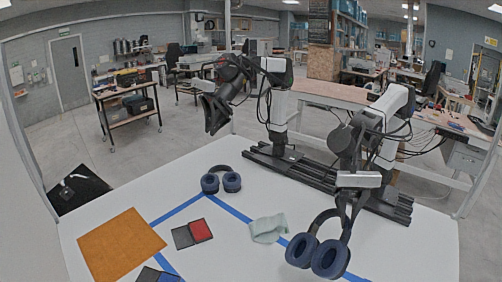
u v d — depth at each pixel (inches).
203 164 41.67
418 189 71.87
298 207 30.86
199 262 22.46
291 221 28.42
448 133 49.84
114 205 30.04
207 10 268.18
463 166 51.12
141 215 28.72
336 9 122.58
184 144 110.65
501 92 125.90
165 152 103.06
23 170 18.37
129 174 85.38
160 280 19.25
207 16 284.24
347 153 17.07
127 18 205.51
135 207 30.13
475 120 57.23
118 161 94.70
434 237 22.08
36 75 141.97
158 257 22.54
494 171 74.17
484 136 43.93
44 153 100.02
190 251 23.82
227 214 29.83
